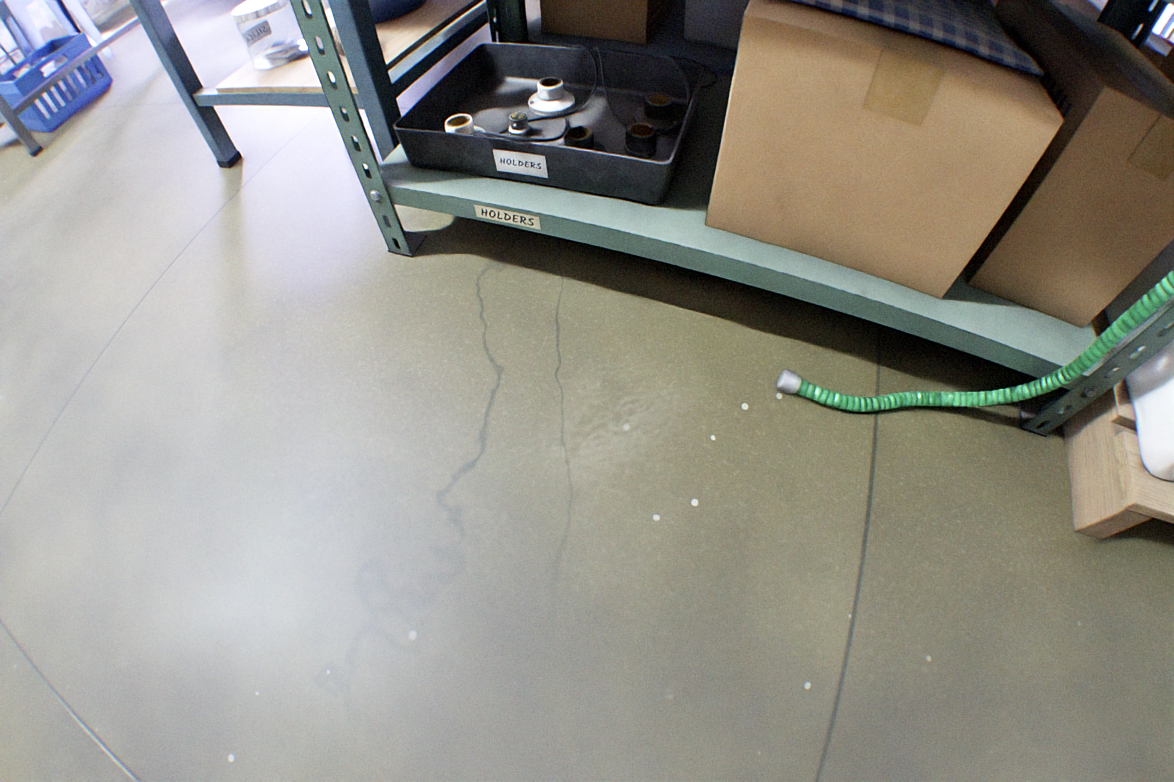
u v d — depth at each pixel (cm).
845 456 49.3
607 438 51.2
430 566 44.5
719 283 61.7
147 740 33.4
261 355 57.6
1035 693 34.5
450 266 64.1
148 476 48.7
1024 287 42.7
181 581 42.5
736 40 73.4
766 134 38.9
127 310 63.1
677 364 55.6
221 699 36.6
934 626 39.5
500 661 40.0
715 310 59.4
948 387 53.2
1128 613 36.7
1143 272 40.7
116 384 55.8
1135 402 39.0
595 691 38.6
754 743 35.6
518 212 52.4
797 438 50.6
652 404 53.1
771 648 39.9
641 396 53.6
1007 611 39.2
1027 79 29.4
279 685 38.0
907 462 48.5
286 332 59.3
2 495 46.1
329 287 63.1
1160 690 31.5
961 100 29.3
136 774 31.3
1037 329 42.9
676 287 61.4
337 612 42.0
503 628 41.6
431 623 41.7
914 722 35.0
